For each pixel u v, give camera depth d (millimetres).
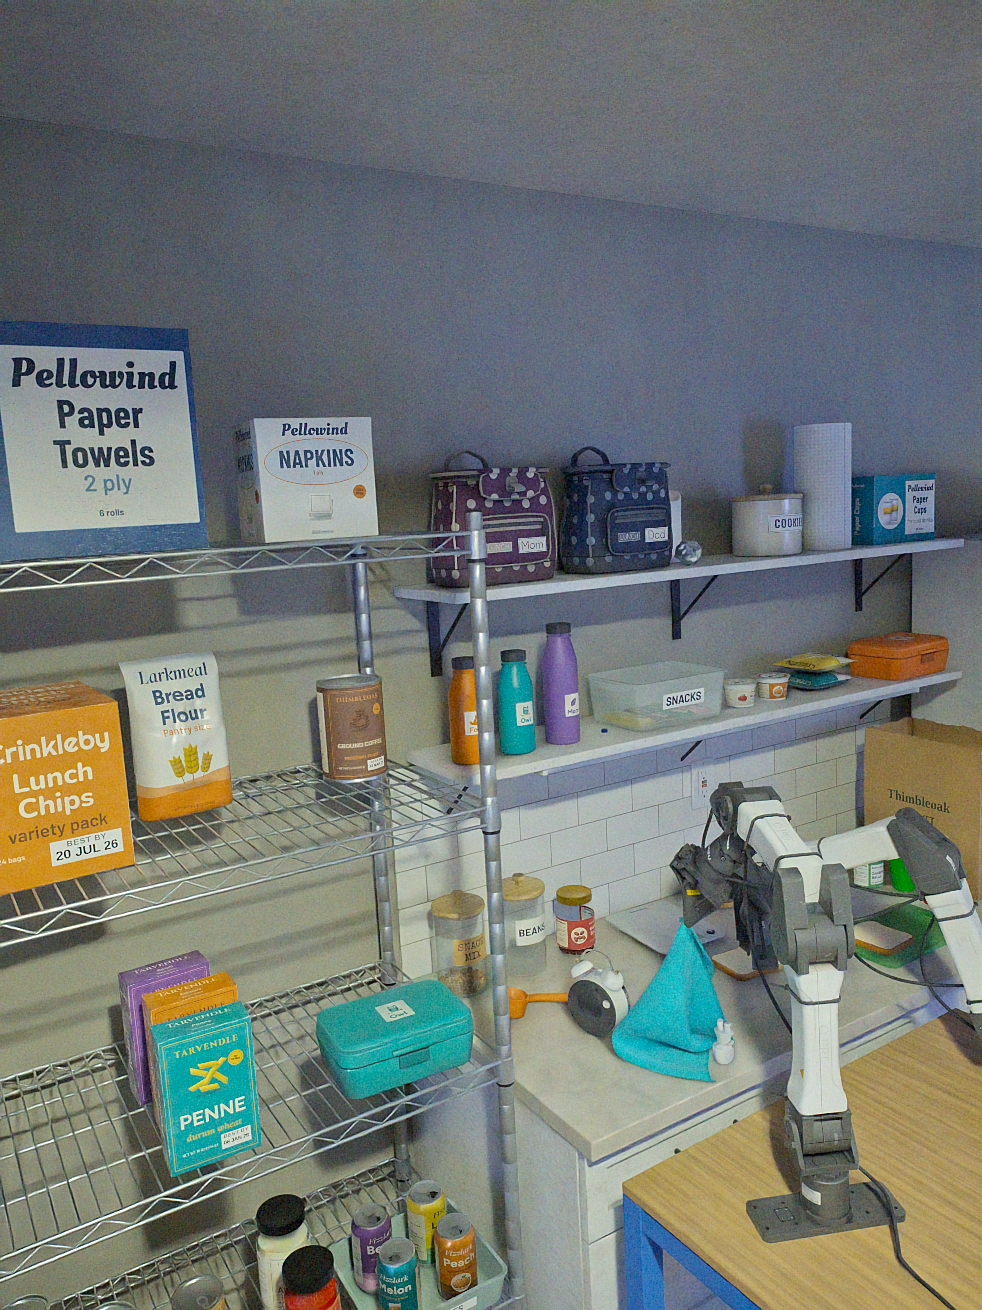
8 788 1246
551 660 1913
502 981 1555
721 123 1684
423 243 1872
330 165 1765
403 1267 1550
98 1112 1716
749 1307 1250
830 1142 1334
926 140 1829
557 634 1912
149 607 1678
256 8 1219
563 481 2089
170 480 1303
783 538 2162
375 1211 1670
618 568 1949
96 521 1260
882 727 2460
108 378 1252
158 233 1628
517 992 1864
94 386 1244
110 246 1593
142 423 1278
